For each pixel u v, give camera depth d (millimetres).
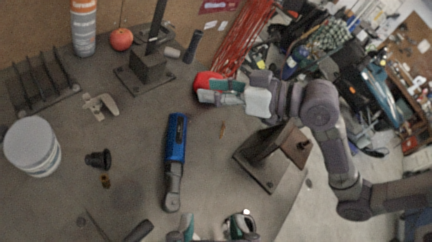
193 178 405
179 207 330
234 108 575
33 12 334
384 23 3234
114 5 528
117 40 473
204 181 411
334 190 379
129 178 349
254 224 365
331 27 2225
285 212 441
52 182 278
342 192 363
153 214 330
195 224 349
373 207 330
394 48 3605
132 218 310
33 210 236
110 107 389
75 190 291
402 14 3125
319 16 2262
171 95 507
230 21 1224
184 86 544
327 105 272
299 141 432
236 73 2004
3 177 233
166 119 460
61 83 362
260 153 428
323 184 1753
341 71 2396
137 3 593
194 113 505
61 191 278
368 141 2125
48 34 414
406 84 3599
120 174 346
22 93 281
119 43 479
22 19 321
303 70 1799
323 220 1498
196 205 373
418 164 2703
